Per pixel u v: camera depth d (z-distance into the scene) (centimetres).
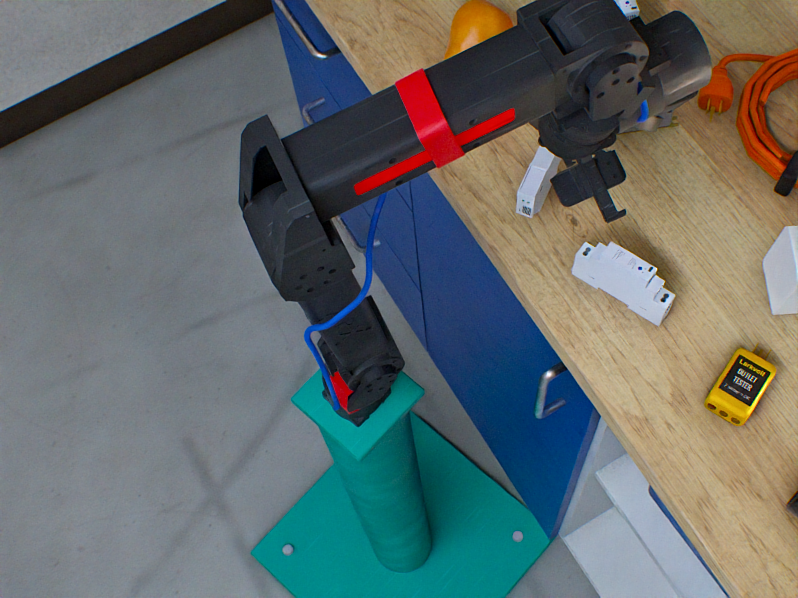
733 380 93.2
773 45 112.0
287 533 183.1
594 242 103.6
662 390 96.7
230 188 215.5
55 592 183.0
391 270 177.5
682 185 105.6
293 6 142.2
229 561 183.0
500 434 163.3
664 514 131.2
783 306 96.4
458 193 107.1
